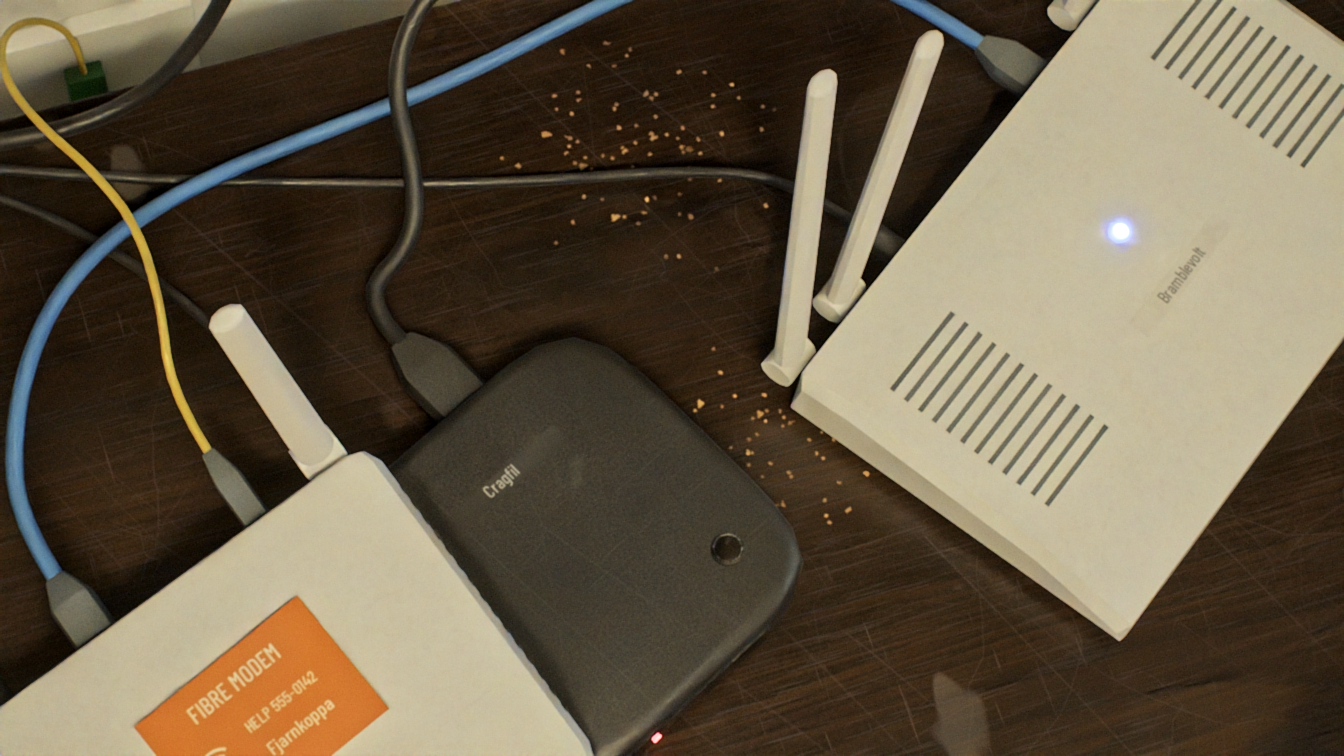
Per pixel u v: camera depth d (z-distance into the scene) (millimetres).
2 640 1064
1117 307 1097
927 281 1095
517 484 1069
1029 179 1109
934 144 1147
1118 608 1072
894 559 1091
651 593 1058
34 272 1110
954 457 1074
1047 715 1075
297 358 1105
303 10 1259
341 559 1025
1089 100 1121
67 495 1083
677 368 1111
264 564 1026
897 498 1099
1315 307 1112
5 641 1064
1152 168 1115
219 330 886
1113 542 1075
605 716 1042
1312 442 1115
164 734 1011
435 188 1128
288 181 1124
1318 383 1123
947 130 1150
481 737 1006
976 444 1076
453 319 1113
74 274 1082
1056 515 1071
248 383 939
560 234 1127
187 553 1078
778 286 1124
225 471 1044
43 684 1022
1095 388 1087
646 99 1147
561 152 1138
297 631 1017
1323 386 1123
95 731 1016
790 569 1066
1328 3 1177
